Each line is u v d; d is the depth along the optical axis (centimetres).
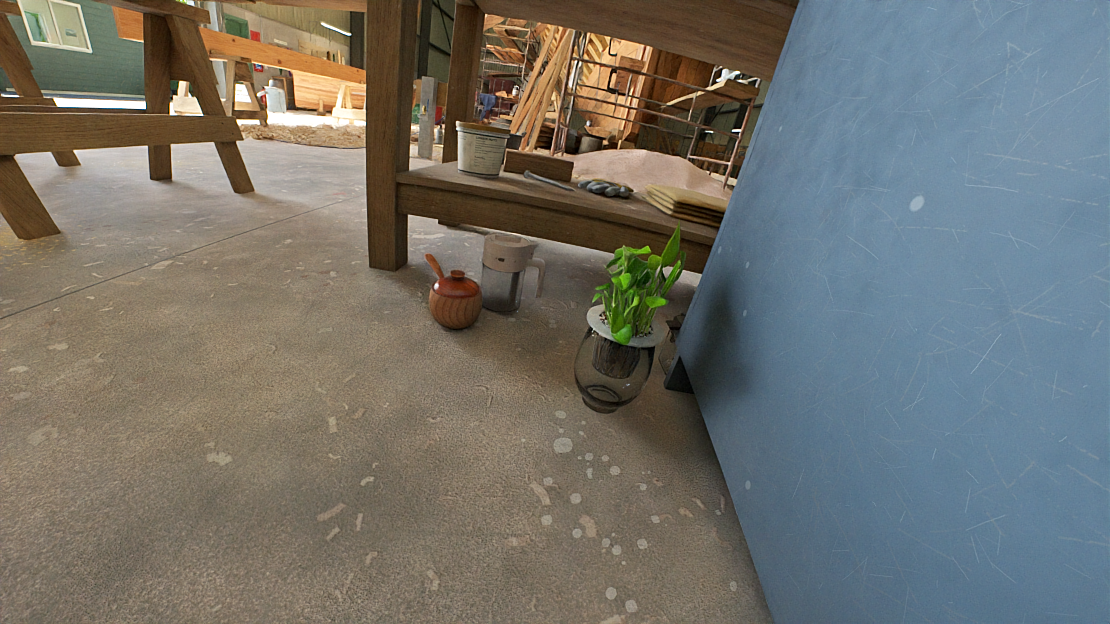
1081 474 9.9
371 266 79.7
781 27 58.9
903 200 19.9
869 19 23.9
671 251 44.7
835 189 26.5
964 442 14.3
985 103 15.1
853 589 17.9
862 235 23.1
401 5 53.4
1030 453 11.6
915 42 19.6
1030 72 13.1
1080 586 9.2
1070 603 9.3
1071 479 10.2
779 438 28.4
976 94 15.6
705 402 44.0
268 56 346.1
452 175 76.9
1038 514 10.9
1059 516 10.3
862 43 24.6
